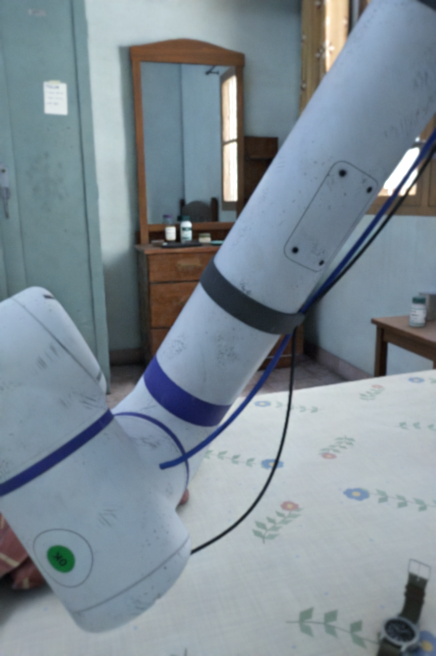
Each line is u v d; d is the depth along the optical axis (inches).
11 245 94.88
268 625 22.10
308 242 15.62
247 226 16.21
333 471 35.40
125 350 126.24
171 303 109.33
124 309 124.49
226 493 32.62
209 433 18.73
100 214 118.45
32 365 13.33
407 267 90.54
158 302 108.50
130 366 125.52
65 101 92.60
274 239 15.68
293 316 17.02
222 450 38.53
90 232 98.26
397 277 93.54
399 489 32.90
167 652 20.93
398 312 94.05
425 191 84.64
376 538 27.85
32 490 13.15
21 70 89.72
